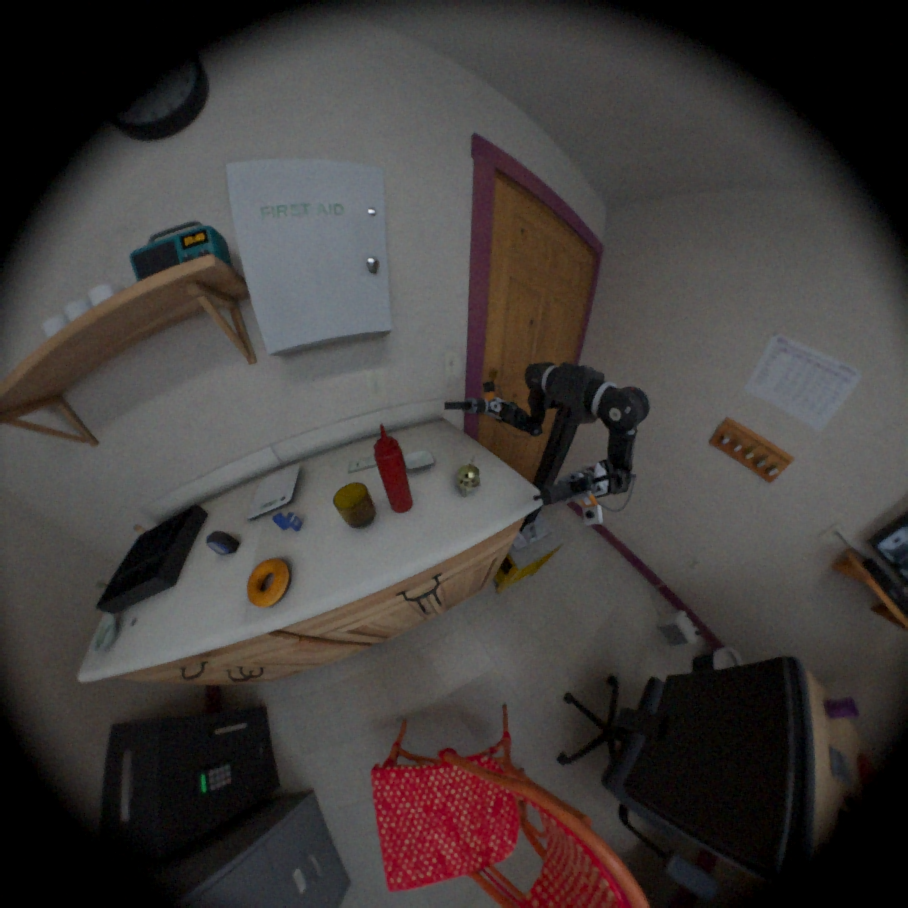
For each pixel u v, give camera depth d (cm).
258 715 31.1
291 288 20.5
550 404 51.3
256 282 15.3
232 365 27.6
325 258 19.8
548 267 52.0
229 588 20.8
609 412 32.9
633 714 24.1
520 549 81.1
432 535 36.4
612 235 38.6
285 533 33.3
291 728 34.9
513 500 44.3
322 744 34.1
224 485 41.4
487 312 59.5
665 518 84.5
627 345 71.6
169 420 20.4
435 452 59.9
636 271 43.3
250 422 40.0
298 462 56.1
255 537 31.1
